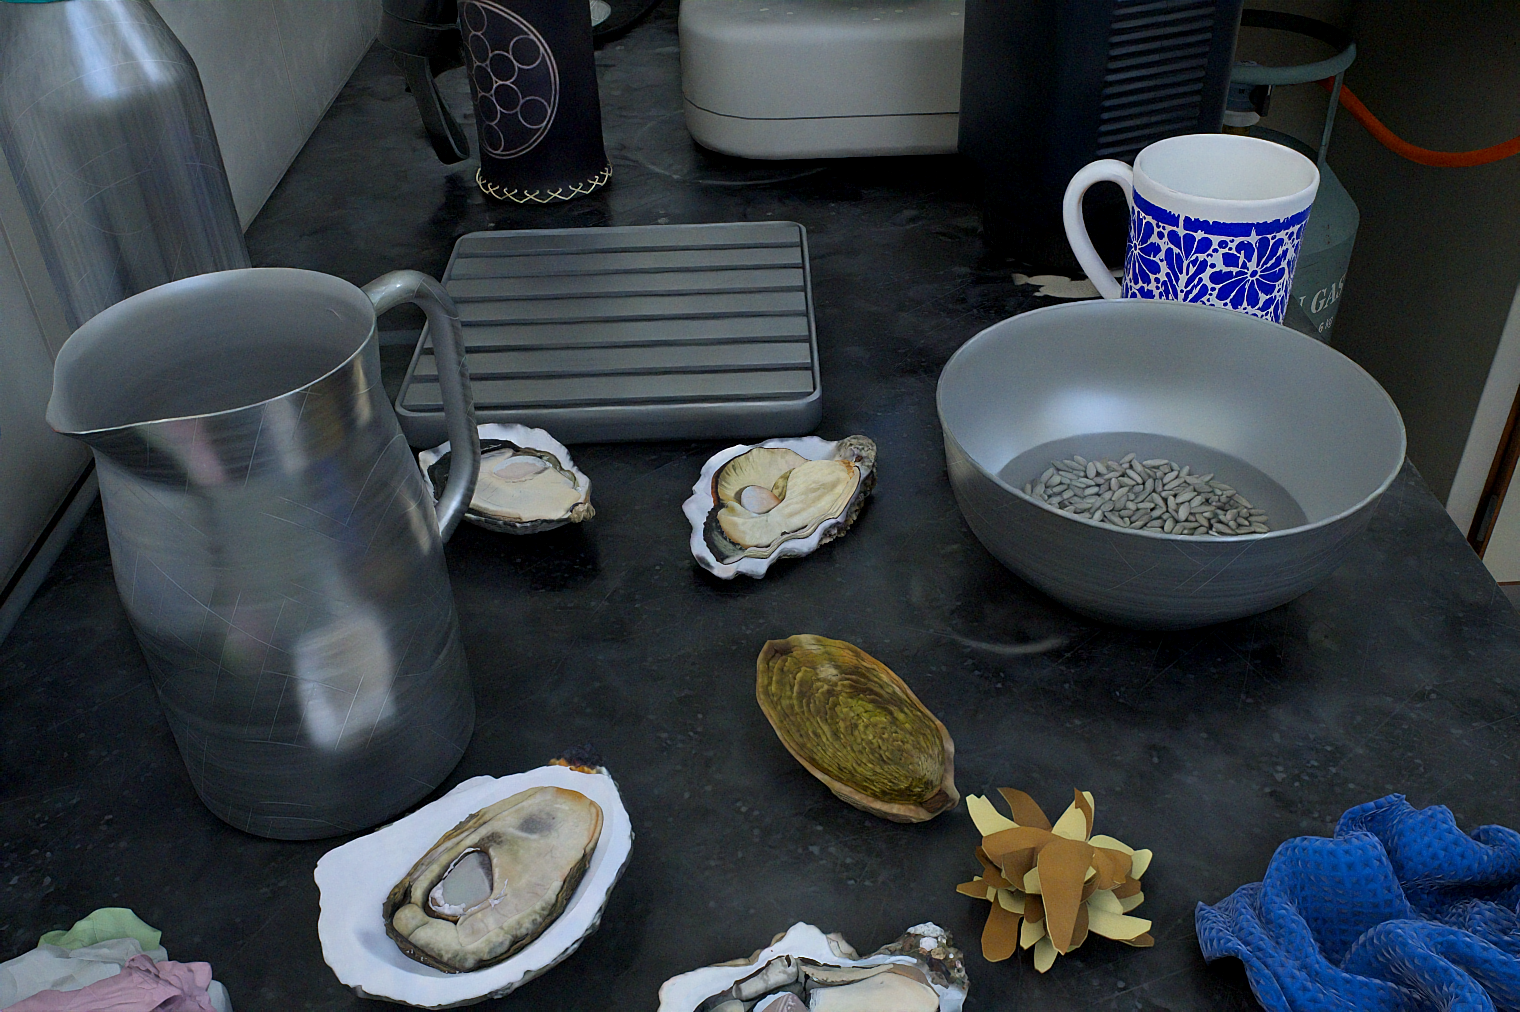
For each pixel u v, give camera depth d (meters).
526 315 0.709
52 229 0.495
